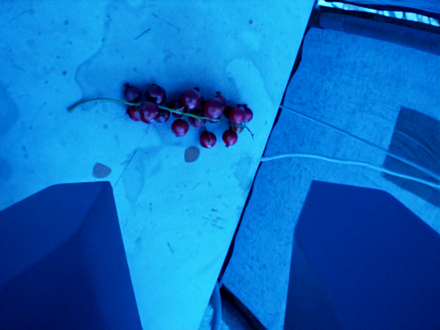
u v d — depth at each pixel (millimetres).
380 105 890
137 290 222
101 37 160
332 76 1017
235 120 192
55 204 69
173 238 221
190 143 203
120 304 82
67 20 150
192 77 189
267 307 1150
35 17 143
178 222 218
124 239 205
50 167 170
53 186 78
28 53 147
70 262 57
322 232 57
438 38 722
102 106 172
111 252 79
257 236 1191
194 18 177
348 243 54
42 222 61
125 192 194
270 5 194
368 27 863
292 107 1124
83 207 67
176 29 175
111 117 176
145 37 170
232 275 1280
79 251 59
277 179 1145
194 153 206
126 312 87
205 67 190
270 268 1144
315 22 998
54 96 160
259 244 1183
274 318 1125
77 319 59
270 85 214
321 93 1045
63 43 153
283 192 1119
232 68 198
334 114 1004
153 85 179
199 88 193
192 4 174
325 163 1005
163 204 209
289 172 1105
